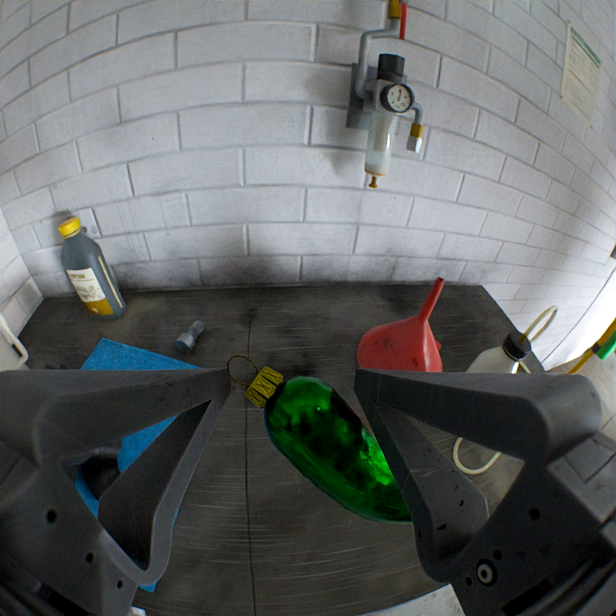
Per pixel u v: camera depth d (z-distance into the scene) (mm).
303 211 463
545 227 520
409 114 343
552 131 323
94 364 356
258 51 255
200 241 476
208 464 276
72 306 465
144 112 287
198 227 455
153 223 431
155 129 313
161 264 497
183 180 387
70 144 276
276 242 502
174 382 53
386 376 69
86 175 328
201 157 365
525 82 258
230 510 234
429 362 365
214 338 441
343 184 432
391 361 373
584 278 714
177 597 131
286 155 386
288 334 461
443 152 392
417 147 338
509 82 268
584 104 240
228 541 203
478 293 604
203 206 428
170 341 425
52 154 272
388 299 555
